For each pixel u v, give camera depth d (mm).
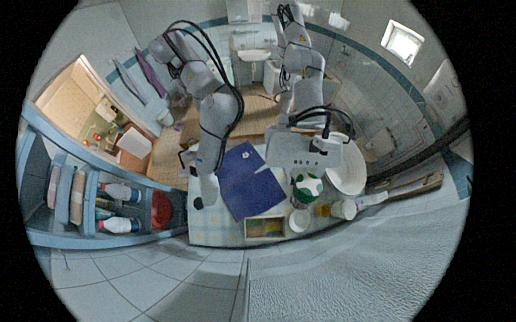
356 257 66
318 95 163
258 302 58
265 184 503
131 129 1151
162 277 137
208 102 165
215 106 165
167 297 77
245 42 1212
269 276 107
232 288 149
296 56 151
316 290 53
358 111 1110
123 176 289
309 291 56
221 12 647
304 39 136
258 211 456
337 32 632
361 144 890
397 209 139
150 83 1245
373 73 523
